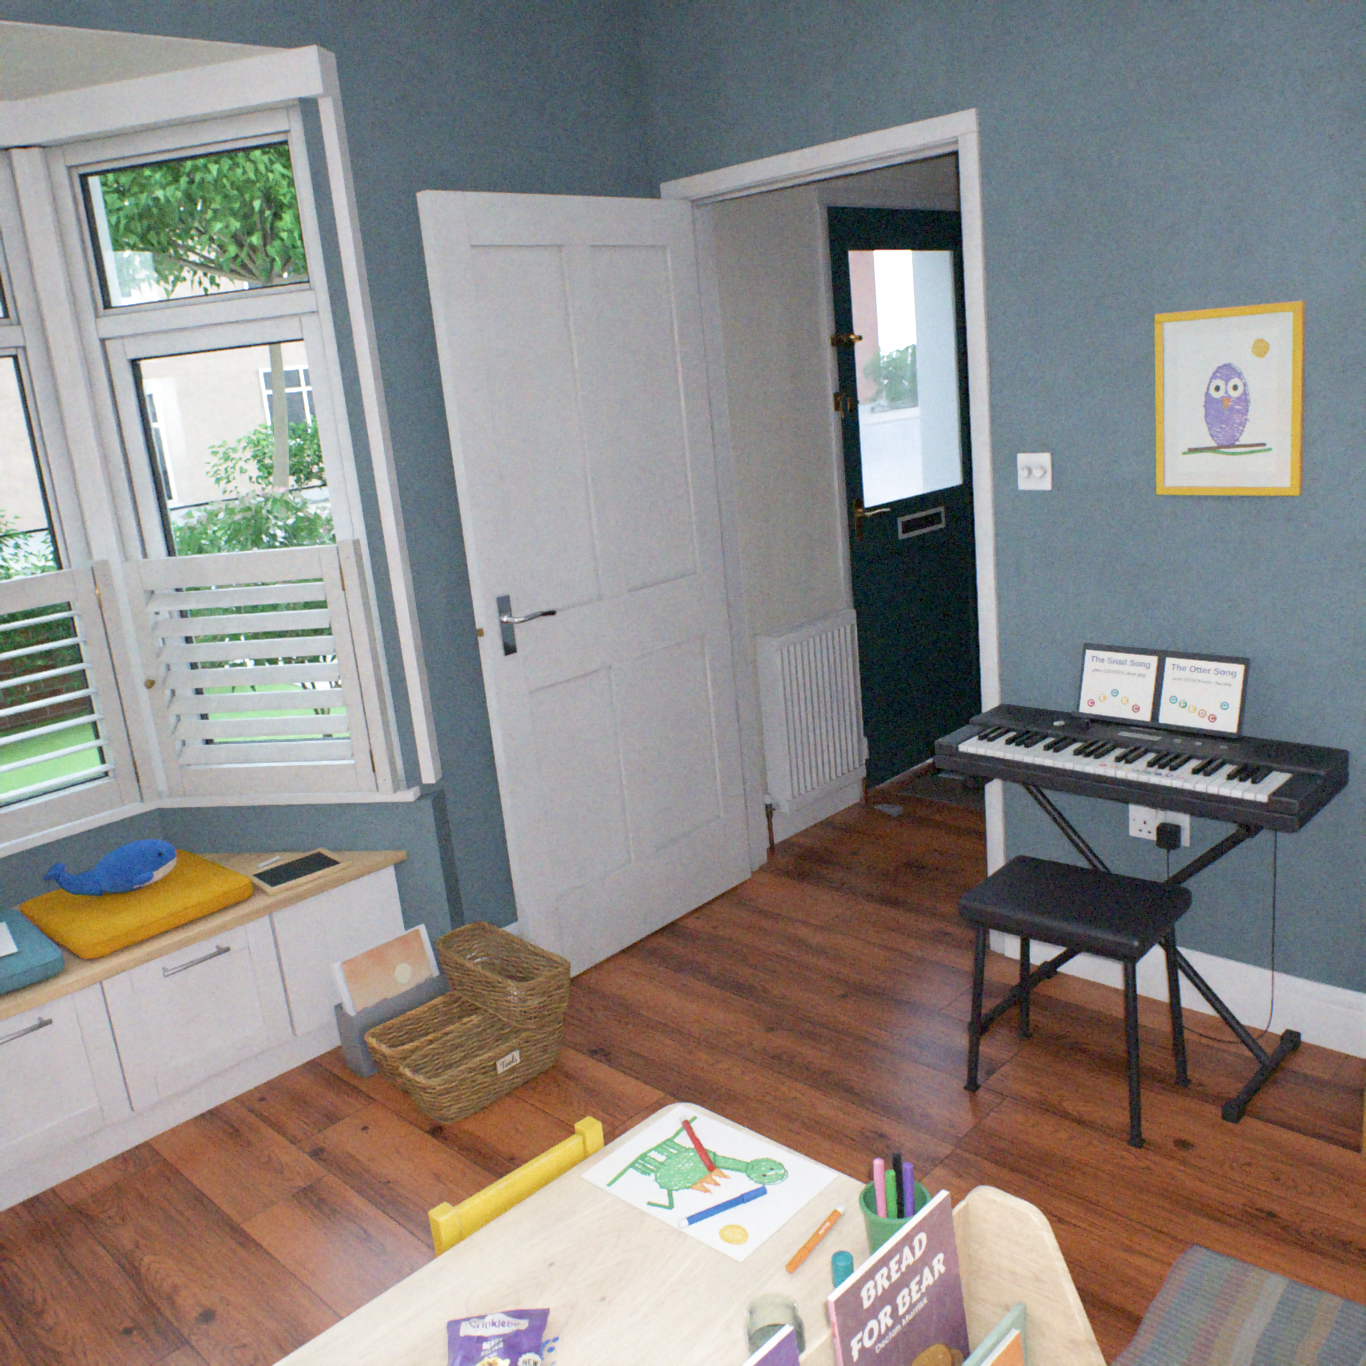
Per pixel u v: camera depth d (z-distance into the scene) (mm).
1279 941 2740
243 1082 2952
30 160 2900
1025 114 2679
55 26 2342
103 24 2402
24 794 2969
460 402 2897
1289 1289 2026
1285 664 2583
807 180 3169
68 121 2817
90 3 2380
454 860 3242
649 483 3408
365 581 2978
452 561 3140
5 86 2698
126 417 3065
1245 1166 2349
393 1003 3004
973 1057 2664
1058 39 2587
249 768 3138
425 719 3102
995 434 2927
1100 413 2732
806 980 3236
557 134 3225
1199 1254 2128
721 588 3654
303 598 2979
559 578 3200
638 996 3239
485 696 3261
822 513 4186
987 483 2959
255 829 3230
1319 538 2474
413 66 2902
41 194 2918
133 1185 2629
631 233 3245
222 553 3013
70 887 2861
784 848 4120
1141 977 2987
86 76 2698
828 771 4185
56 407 3032
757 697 4048
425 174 2959
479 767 3272
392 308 2937
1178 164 2483
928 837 4092
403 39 2875
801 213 3946
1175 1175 2347
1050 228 2706
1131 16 2472
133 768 3170
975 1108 2622
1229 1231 2185
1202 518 2631
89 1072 2661
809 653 4050
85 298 2989
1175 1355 1923
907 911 3573
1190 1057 2721
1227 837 2529
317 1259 2349
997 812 3173
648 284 3328
